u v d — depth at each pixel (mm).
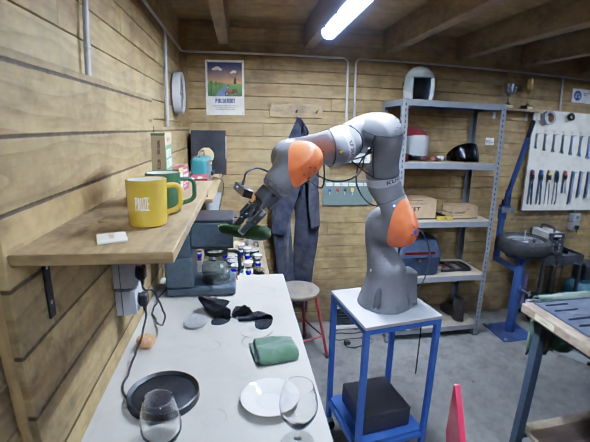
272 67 2738
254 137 2831
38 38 743
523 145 2889
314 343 2919
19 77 598
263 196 1240
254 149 2853
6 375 603
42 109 680
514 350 2826
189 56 2634
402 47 2586
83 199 876
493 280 3442
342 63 2805
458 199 3200
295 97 2827
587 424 1687
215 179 2405
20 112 605
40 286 670
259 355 1126
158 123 1951
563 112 3120
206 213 1609
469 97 3012
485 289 3450
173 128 2104
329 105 2861
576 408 2174
